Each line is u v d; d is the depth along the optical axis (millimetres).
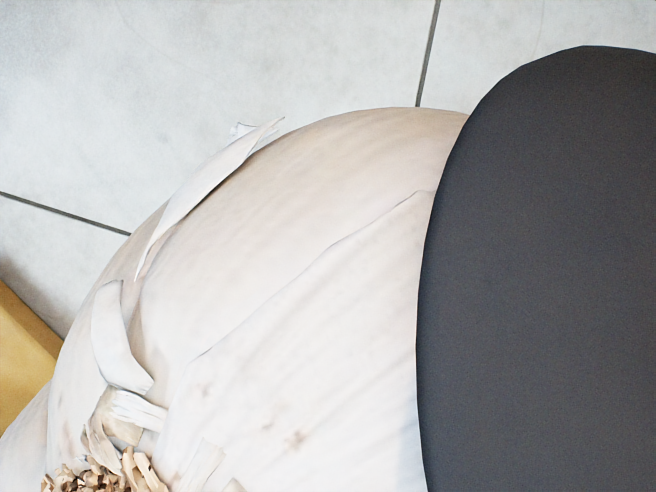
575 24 909
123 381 81
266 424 78
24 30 1078
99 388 88
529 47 923
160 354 81
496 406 55
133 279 93
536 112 62
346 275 80
